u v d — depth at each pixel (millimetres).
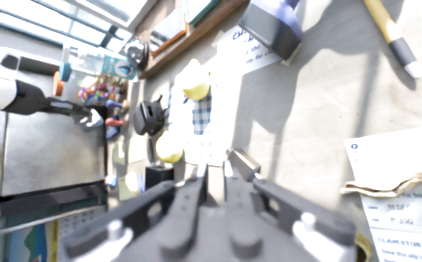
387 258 179
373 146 190
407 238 170
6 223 814
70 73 508
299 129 241
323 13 229
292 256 58
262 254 58
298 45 247
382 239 182
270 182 110
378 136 188
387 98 185
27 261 839
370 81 195
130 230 85
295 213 84
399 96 179
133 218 85
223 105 334
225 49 337
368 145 193
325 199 217
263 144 275
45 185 594
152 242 66
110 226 74
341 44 214
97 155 735
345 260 67
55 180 617
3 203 517
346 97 208
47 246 900
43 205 581
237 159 272
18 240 830
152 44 453
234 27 325
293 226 86
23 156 568
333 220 73
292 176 244
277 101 264
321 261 57
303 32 244
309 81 236
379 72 190
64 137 660
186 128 402
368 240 188
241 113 306
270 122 269
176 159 376
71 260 66
